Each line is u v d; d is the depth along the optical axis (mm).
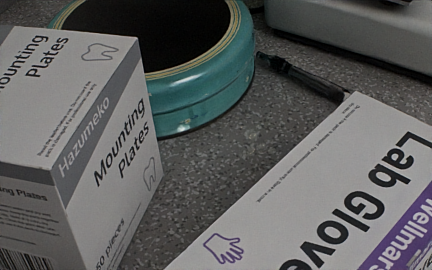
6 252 438
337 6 581
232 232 399
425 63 573
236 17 576
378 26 572
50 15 699
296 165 433
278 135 556
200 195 516
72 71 412
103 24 578
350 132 452
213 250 391
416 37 559
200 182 525
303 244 391
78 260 418
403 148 440
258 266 382
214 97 553
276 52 632
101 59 418
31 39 439
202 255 389
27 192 378
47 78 409
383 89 590
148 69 531
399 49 577
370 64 615
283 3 609
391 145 442
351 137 448
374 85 594
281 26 630
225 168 534
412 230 395
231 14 579
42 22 690
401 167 429
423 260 403
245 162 537
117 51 423
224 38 555
